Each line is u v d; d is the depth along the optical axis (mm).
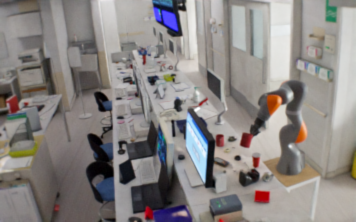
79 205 3906
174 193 2727
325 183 3922
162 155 2921
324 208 3477
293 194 3790
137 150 3473
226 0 6568
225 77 7172
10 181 3062
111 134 5857
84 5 7981
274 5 7459
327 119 3829
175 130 3346
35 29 6578
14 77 6988
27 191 3029
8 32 6799
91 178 3246
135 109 4525
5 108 6911
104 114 6843
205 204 2171
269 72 5223
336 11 3341
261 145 5037
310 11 3845
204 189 2337
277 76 8118
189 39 10947
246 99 6387
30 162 3178
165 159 2761
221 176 2253
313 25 3835
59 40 6925
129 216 2475
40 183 3327
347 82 3565
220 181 2252
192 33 11636
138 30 12579
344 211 3380
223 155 2784
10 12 6667
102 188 3213
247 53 5876
